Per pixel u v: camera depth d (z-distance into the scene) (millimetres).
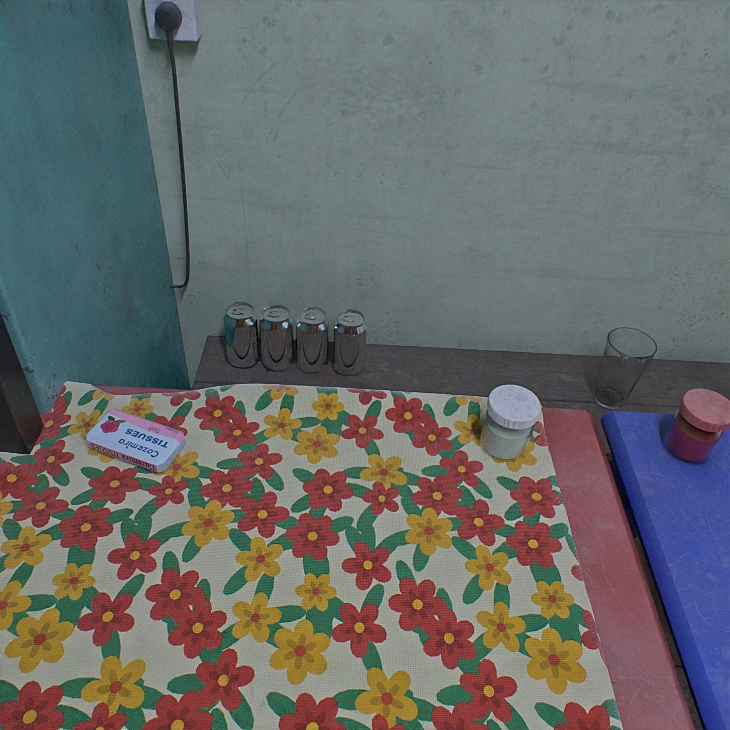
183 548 699
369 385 1333
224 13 1034
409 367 1380
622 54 1067
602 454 834
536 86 1101
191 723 575
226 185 1226
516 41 1056
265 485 765
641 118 1134
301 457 798
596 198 1234
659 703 611
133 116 1072
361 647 632
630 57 1070
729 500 789
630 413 887
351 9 1028
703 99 1112
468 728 585
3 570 666
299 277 1359
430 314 1417
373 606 664
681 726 597
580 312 1408
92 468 769
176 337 1408
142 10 1033
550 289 1370
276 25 1045
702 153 1174
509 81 1097
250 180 1219
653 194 1227
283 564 692
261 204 1251
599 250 1308
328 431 831
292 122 1147
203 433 817
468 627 653
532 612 668
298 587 674
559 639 647
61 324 845
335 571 690
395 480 781
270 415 843
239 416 839
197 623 640
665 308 1399
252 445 808
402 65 1082
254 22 1042
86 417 825
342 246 1309
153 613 645
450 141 1165
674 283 1357
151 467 760
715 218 1258
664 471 816
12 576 663
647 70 1082
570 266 1333
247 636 634
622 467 828
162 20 981
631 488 803
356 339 1282
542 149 1173
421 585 684
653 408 1331
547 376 1384
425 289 1374
